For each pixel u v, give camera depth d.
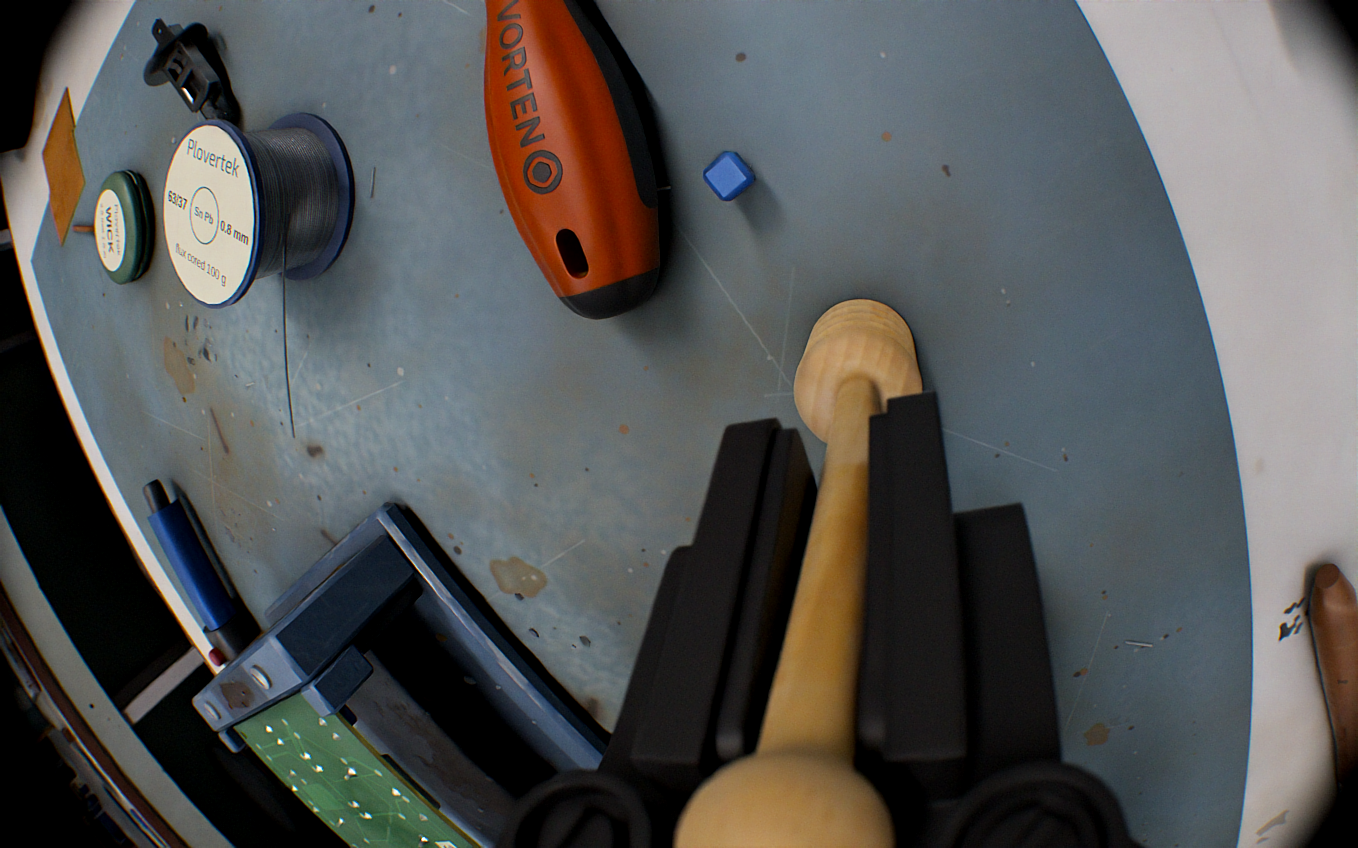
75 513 1.375
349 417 0.165
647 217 0.111
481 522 0.165
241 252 0.116
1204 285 0.104
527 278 0.138
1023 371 0.119
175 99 0.146
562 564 0.163
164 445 0.203
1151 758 0.143
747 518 0.057
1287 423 0.106
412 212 0.139
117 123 0.156
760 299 0.128
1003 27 0.097
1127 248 0.105
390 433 0.163
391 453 0.166
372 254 0.146
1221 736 0.135
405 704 0.191
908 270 0.118
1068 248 0.109
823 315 0.123
